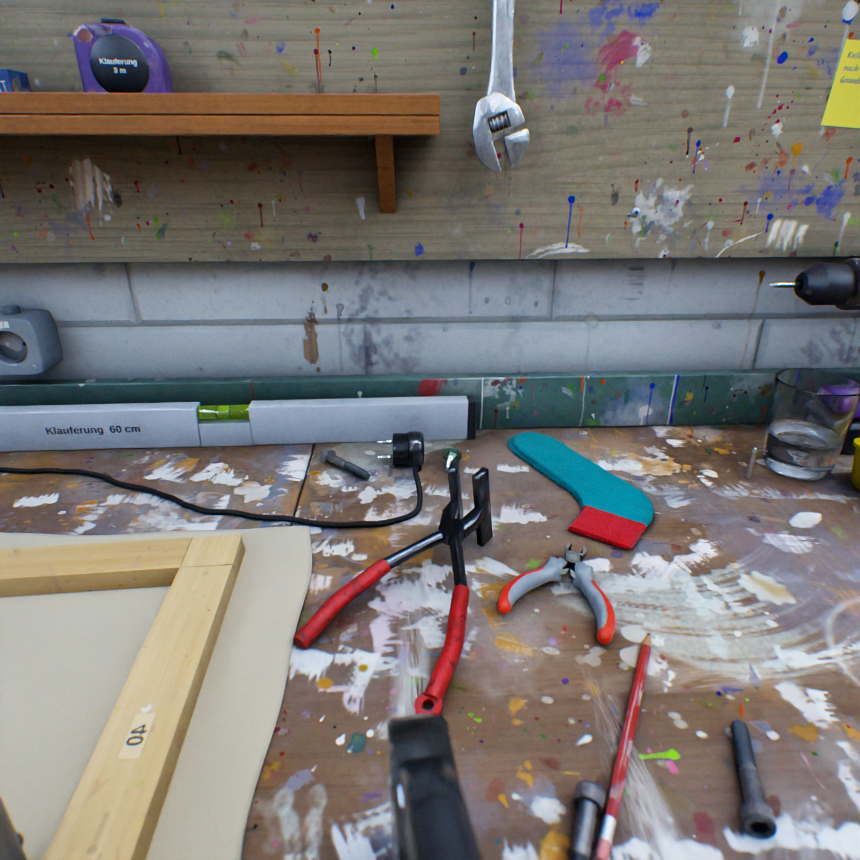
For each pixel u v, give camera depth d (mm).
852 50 614
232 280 717
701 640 451
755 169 658
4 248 658
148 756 346
